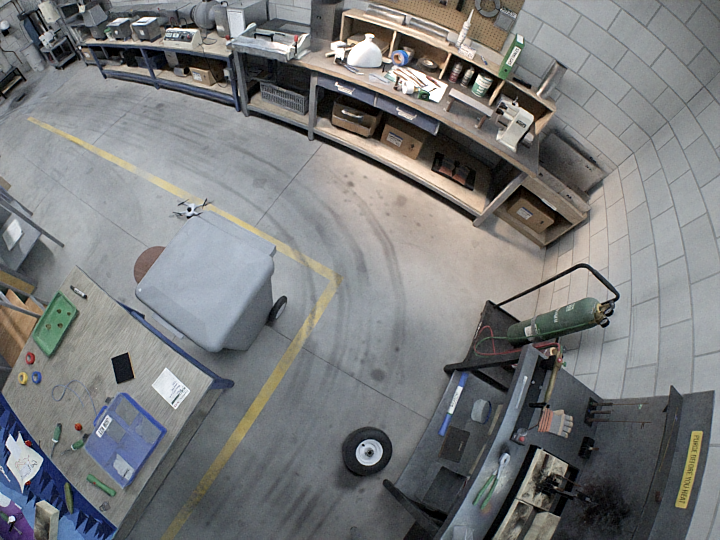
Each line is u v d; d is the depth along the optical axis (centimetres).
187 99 283.1
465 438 155.5
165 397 109.1
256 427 177.9
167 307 113.2
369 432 164.9
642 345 81.2
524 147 150.5
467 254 216.4
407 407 180.3
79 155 262.3
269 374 189.2
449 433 157.3
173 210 231.3
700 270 53.9
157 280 116.3
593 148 141.4
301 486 164.6
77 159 260.3
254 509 159.1
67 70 348.5
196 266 118.1
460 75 172.1
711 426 29.5
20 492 88.8
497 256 216.0
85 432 102.7
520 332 164.1
